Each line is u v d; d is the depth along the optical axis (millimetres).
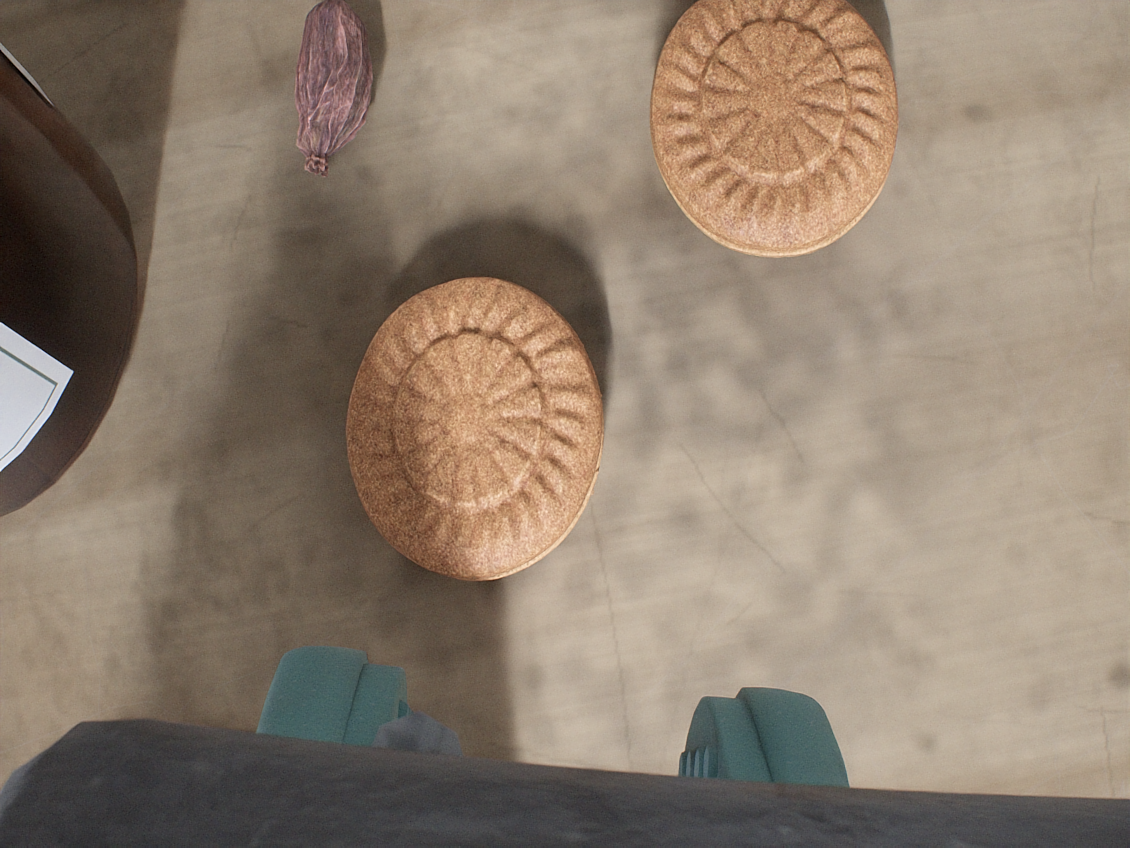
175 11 281
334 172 271
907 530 247
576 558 252
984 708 239
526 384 244
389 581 255
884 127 246
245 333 267
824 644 245
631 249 261
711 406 254
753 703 114
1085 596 241
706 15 253
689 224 261
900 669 242
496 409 243
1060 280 252
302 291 267
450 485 242
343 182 270
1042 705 238
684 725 245
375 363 248
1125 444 245
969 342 251
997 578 243
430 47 273
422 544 242
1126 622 239
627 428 255
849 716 242
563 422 242
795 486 250
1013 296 252
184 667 256
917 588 245
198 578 259
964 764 238
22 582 263
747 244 248
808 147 245
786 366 254
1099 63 258
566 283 262
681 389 256
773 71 249
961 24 263
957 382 250
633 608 249
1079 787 235
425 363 247
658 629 248
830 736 111
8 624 261
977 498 246
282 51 277
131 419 266
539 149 267
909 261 255
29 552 264
